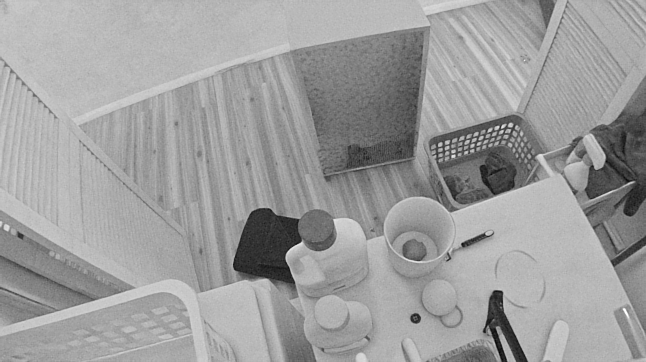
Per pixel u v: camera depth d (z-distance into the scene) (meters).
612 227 1.633
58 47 1.952
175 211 2.038
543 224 0.826
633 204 1.032
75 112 2.380
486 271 0.796
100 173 1.265
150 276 1.342
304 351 1.052
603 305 0.719
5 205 0.705
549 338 0.685
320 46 1.288
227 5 2.109
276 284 1.783
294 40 1.305
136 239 1.341
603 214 1.324
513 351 0.235
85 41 1.990
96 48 2.055
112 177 1.349
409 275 0.795
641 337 0.173
